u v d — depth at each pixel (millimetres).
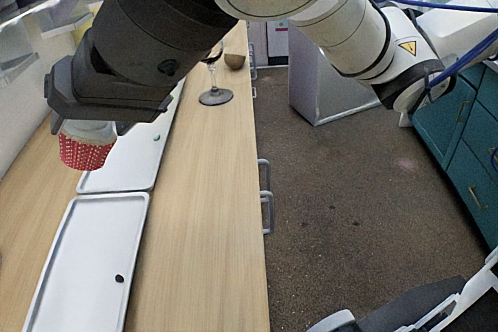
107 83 212
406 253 1262
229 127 571
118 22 165
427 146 1754
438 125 1514
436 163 1660
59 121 248
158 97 258
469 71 1159
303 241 1376
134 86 229
